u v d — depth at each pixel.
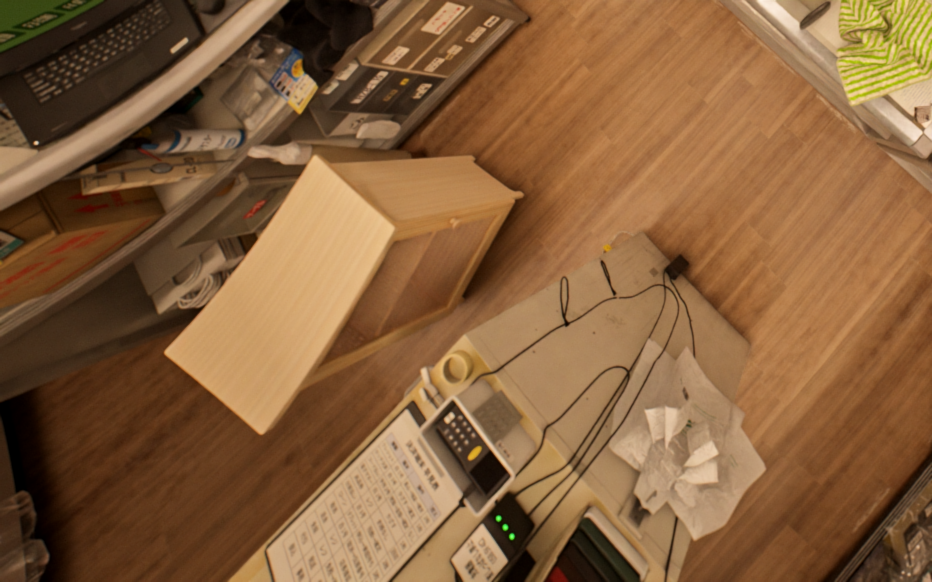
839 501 1.313
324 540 0.602
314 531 0.606
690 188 1.649
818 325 1.505
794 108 1.751
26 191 0.798
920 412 1.411
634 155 1.683
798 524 1.286
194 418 1.328
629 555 0.595
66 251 0.931
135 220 0.985
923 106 0.865
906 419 1.404
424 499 0.621
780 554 1.253
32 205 0.920
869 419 1.404
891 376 1.451
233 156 1.085
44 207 0.922
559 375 0.802
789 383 1.441
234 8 0.904
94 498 1.276
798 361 1.465
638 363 0.983
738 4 1.261
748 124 1.729
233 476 1.279
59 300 0.970
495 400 0.669
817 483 1.332
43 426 1.335
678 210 1.623
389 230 0.979
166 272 1.245
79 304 1.184
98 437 1.320
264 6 0.919
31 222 0.909
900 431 1.390
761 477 1.336
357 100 1.367
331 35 1.197
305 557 0.597
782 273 1.560
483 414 0.625
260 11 0.916
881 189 1.659
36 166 0.789
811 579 1.228
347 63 1.211
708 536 1.267
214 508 1.257
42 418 1.341
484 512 0.622
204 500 1.263
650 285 1.339
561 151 1.680
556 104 1.738
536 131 1.702
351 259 0.952
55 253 0.921
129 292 1.246
